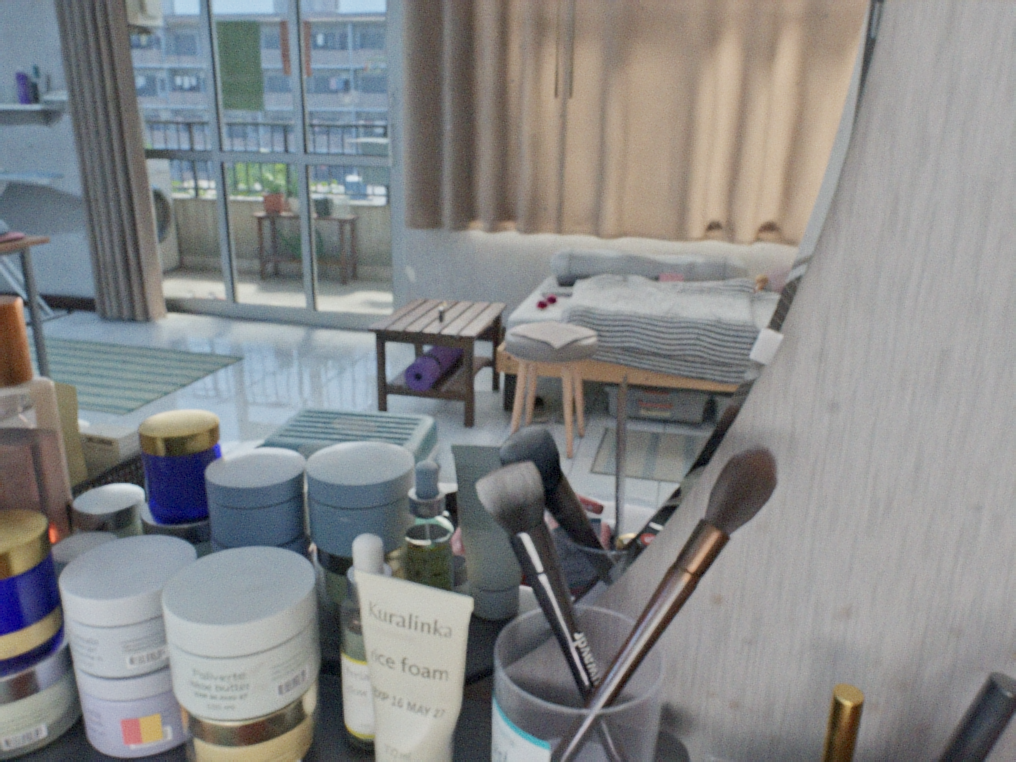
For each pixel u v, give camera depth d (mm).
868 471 410
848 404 403
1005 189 360
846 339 394
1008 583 412
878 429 403
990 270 371
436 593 361
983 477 399
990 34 344
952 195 365
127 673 407
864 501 415
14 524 422
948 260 373
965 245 370
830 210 378
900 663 438
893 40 352
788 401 409
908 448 403
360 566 405
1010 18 340
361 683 416
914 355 389
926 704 441
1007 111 351
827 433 409
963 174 361
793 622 444
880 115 362
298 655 389
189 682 377
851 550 425
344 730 444
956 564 415
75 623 402
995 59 346
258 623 368
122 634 400
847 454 410
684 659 466
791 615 443
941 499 407
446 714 372
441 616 361
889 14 349
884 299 384
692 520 439
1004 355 380
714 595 450
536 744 351
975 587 416
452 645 363
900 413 398
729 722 472
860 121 364
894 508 413
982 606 418
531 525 397
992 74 348
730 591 447
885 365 393
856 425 405
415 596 365
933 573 419
